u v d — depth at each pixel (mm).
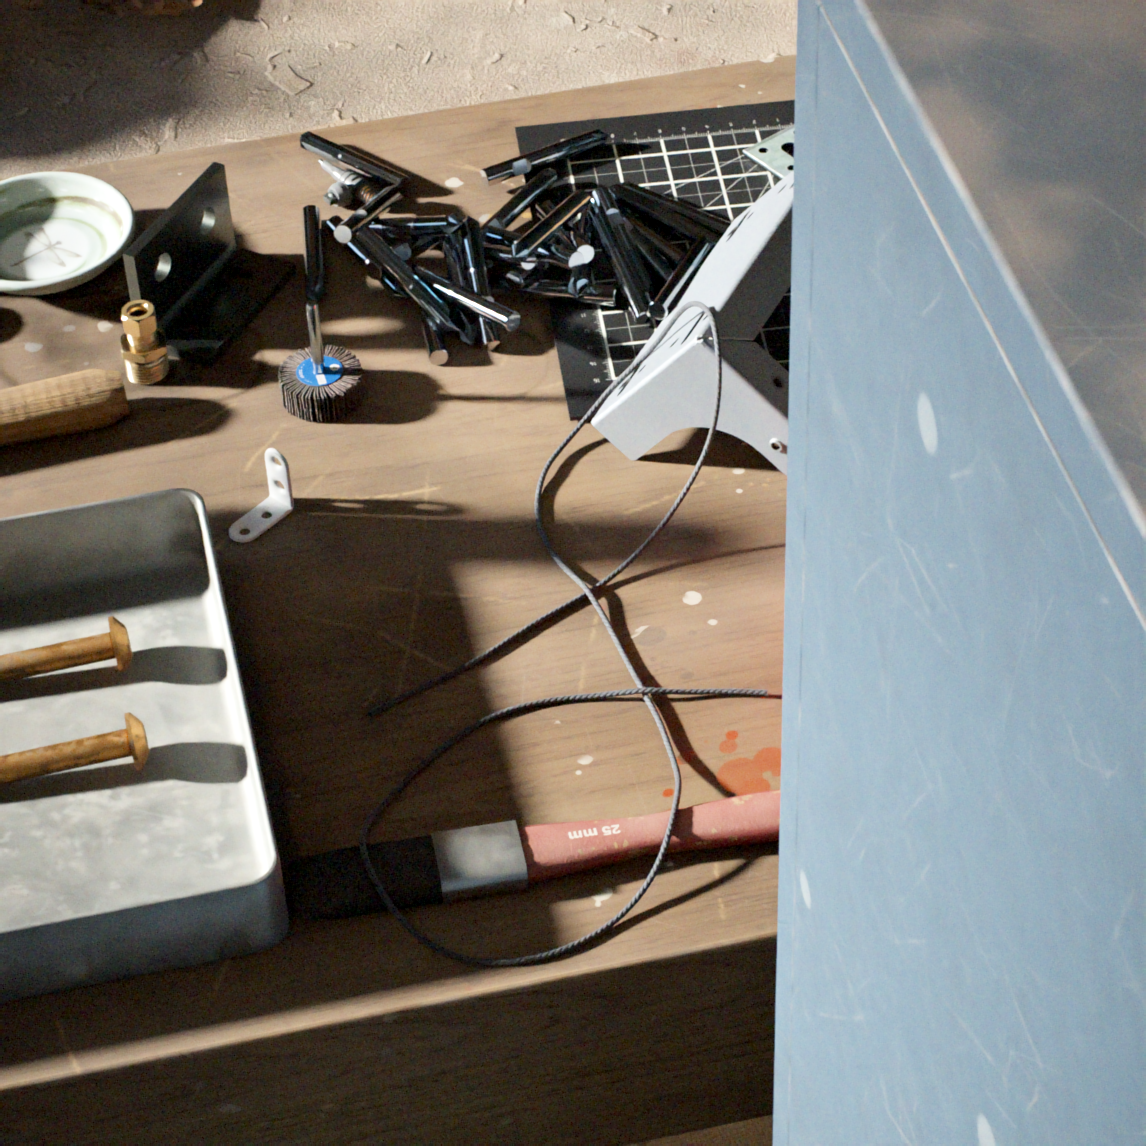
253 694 1327
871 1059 824
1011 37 635
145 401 1472
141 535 1370
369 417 1459
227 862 1253
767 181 1580
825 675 795
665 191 1576
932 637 679
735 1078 1369
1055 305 570
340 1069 1216
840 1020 856
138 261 1466
